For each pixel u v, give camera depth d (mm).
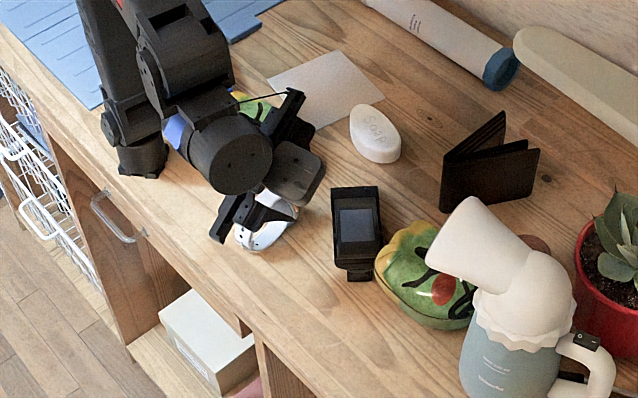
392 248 994
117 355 2009
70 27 1362
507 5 1294
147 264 1819
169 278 1898
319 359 987
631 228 916
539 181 1141
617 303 904
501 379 888
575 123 1183
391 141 1154
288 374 1212
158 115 1077
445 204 1099
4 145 2046
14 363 2001
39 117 1385
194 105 800
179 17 808
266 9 1375
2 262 2186
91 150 1201
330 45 1321
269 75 1284
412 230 1004
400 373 973
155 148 1139
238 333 1142
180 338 1817
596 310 925
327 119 1220
